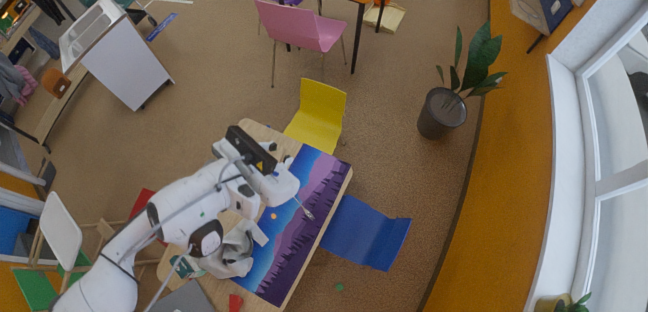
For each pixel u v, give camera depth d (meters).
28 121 1.833
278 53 1.957
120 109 1.804
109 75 1.274
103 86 1.920
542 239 0.629
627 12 0.388
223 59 1.949
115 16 1.095
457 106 1.469
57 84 1.553
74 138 1.712
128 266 0.339
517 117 1.127
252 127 1.137
